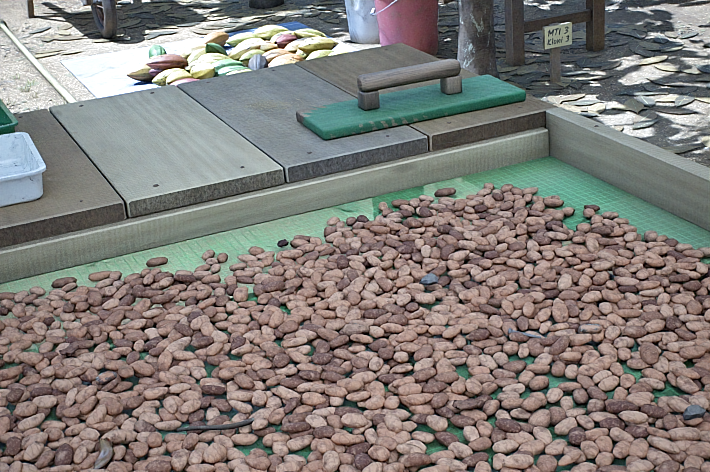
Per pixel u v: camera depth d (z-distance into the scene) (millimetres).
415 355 1080
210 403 1046
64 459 961
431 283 1215
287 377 1089
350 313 1167
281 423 1015
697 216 1340
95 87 5285
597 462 914
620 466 906
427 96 1632
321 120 1565
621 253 1267
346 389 1035
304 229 1420
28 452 976
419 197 1470
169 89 1831
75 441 996
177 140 1584
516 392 1019
